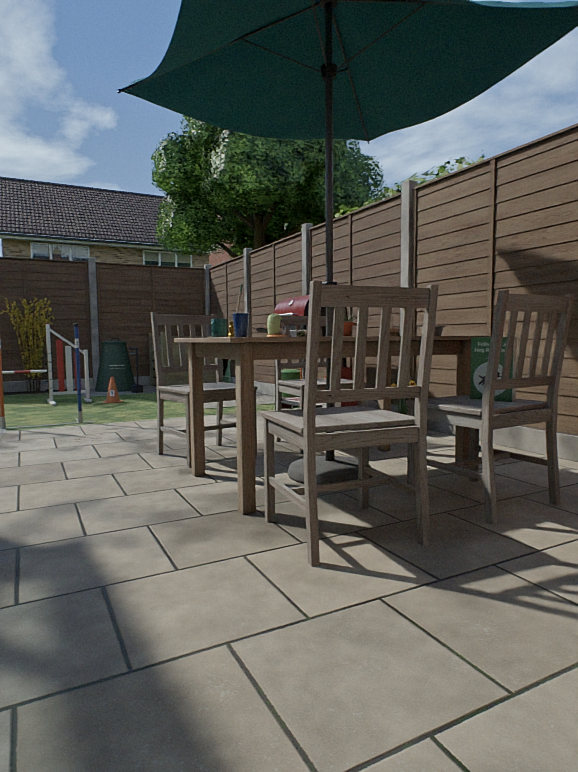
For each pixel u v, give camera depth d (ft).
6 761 2.948
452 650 3.956
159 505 7.490
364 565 5.451
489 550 5.806
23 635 4.209
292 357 7.295
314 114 10.812
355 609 4.568
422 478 5.951
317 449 5.481
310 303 5.180
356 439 5.647
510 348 6.635
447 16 8.086
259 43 9.031
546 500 7.562
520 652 3.924
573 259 9.761
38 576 5.263
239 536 6.284
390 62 9.246
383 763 2.911
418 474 5.975
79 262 25.491
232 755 2.976
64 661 3.863
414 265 13.630
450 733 3.127
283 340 6.969
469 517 6.877
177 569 5.395
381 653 3.927
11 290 24.218
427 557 5.636
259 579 5.154
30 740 3.101
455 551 5.787
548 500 7.561
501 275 11.248
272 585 5.026
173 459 10.369
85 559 5.662
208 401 9.836
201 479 8.865
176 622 4.383
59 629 4.292
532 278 10.565
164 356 24.709
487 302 11.562
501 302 6.330
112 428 14.092
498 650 3.951
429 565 5.437
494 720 3.230
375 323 15.313
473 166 11.718
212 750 3.014
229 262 25.642
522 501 7.526
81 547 5.992
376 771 2.857
